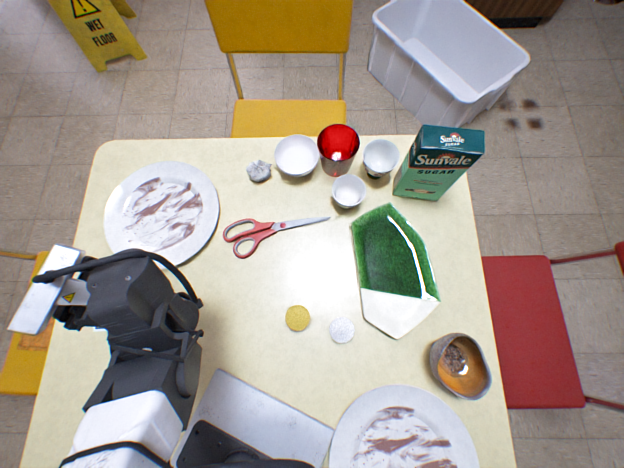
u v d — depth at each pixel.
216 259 0.550
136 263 0.273
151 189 0.590
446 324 0.505
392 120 1.488
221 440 0.446
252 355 0.500
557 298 0.766
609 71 1.537
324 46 0.782
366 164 0.523
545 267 0.789
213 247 0.557
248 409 0.466
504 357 0.728
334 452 0.441
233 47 0.794
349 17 0.716
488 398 0.471
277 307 0.522
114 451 0.197
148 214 0.574
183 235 0.560
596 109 1.473
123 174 0.607
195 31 1.699
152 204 0.580
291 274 0.538
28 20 1.762
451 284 0.525
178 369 0.269
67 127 1.531
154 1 1.778
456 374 0.469
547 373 0.716
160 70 1.623
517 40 1.614
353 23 1.683
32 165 1.471
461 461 0.435
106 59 1.594
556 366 0.719
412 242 0.535
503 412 0.465
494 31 1.275
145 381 0.253
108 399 0.245
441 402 0.456
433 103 1.322
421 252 0.526
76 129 1.526
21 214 1.395
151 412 0.223
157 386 0.239
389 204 0.552
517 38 1.618
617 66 1.545
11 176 1.456
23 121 1.550
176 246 0.546
